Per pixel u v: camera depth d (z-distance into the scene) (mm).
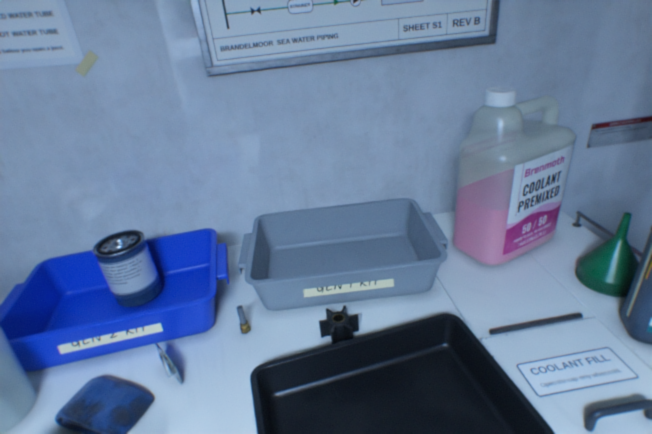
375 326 603
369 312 630
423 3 759
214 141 832
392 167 920
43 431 497
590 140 961
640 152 1001
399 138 889
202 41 731
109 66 737
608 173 1017
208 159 848
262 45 753
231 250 824
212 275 624
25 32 692
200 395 522
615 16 831
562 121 928
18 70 719
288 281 599
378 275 617
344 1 738
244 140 840
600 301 605
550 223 720
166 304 685
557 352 529
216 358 575
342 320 576
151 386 542
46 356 567
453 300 636
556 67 864
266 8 724
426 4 761
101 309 688
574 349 530
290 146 861
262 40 749
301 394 506
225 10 716
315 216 789
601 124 945
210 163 853
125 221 886
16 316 603
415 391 495
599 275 615
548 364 513
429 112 871
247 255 672
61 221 864
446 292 658
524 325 568
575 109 918
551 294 628
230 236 943
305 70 792
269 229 792
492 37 803
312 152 875
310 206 937
